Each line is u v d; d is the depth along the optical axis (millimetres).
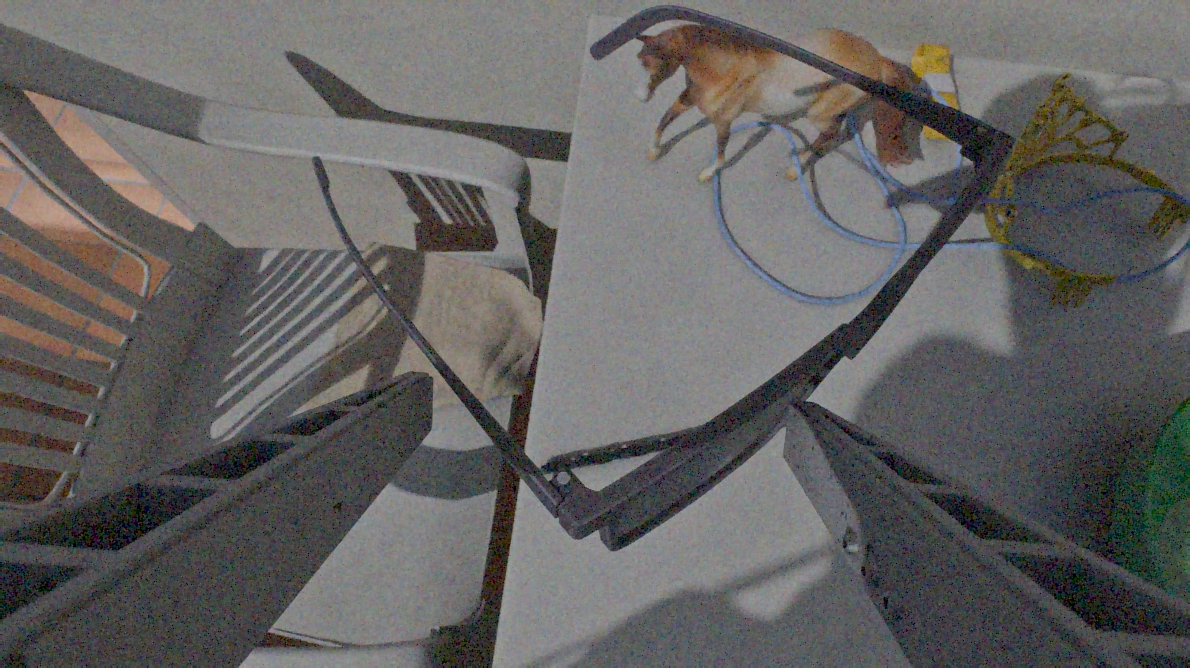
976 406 448
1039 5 571
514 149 842
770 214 502
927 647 63
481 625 633
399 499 706
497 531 1081
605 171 511
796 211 505
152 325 699
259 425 730
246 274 793
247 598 59
